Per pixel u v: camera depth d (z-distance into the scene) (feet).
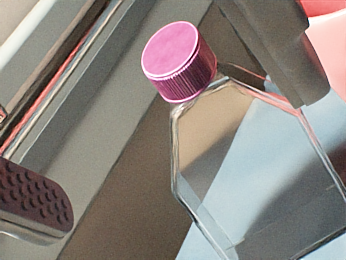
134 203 2.070
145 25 2.047
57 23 1.787
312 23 1.134
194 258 1.369
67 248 1.864
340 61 1.187
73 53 1.446
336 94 1.475
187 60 0.938
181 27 0.985
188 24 0.980
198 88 0.972
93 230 1.938
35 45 1.729
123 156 2.044
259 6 0.420
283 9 0.434
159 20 2.097
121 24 1.965
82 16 1.495
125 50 1.975
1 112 1.320
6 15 1.751
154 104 2.162
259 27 0.440
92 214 1.938
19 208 0.578
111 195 1.998
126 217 2.041
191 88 0.968
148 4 2.058
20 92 1.372
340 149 1.343
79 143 1.823
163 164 2.181
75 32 1.467
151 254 2.117
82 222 1.908
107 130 1.904
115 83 1.937
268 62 0.485
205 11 2.278
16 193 0.580
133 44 2.002
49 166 1.743
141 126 2.111
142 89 2.022
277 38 0.456
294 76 0.511
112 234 1.994
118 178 2.024
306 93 0.537
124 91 1.964
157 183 2.154
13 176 0.592
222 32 2.462
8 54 1.670
